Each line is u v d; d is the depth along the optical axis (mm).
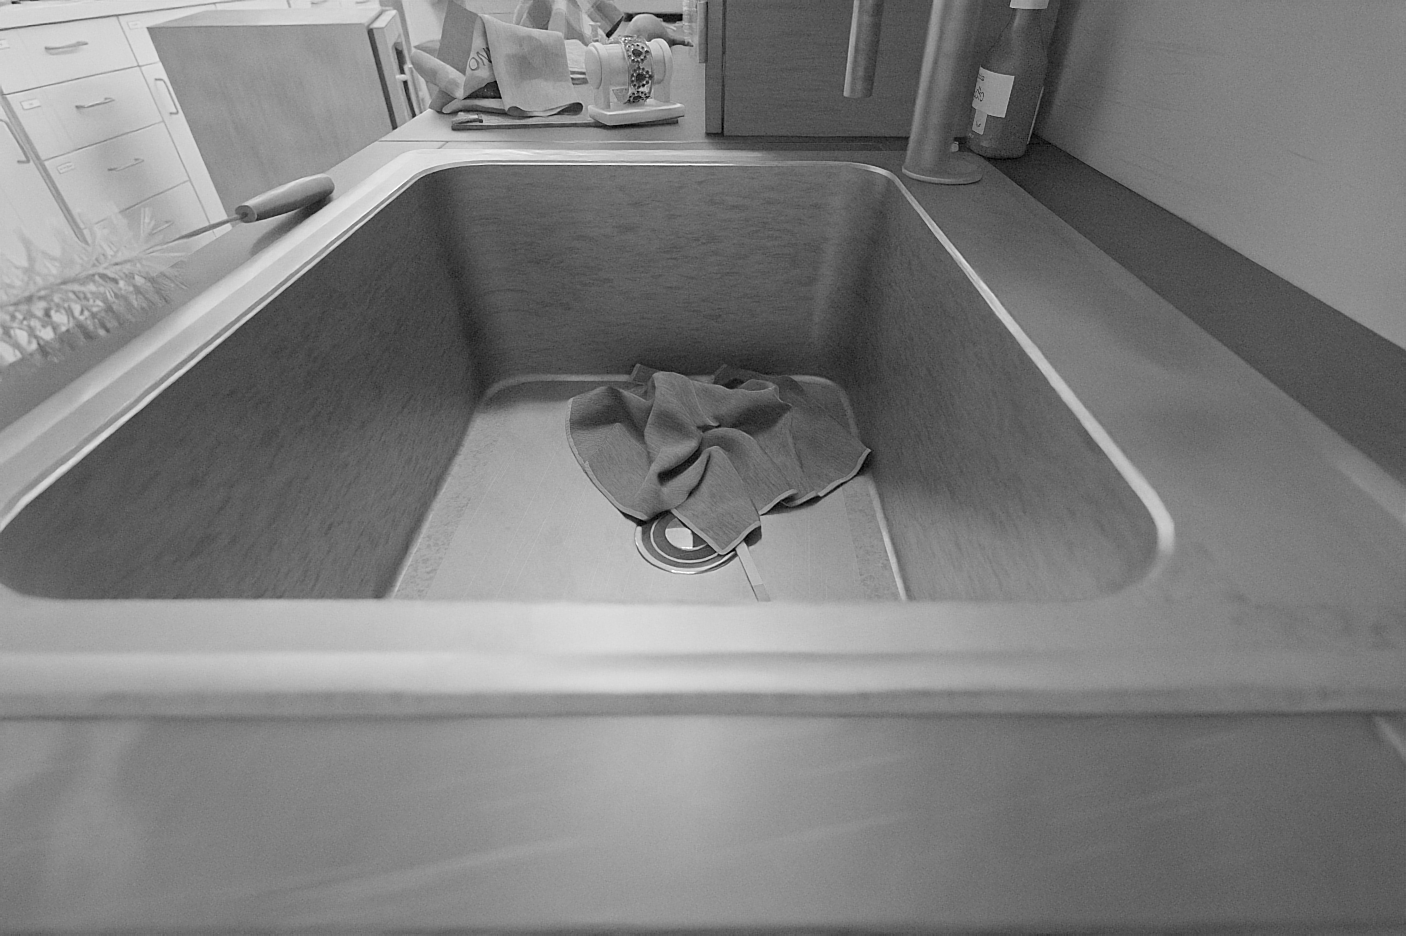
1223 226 471
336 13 2203
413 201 569
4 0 1989
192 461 322
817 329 712
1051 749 172
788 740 173
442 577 511
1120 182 588
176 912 142
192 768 167
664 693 179
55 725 175
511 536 546
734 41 659
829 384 734
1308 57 405
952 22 258
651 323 709
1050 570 310
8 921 140
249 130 2036
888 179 593
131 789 162
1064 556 300
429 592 499
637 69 718
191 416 323
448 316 632
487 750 171
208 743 172
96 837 154
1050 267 420
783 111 697
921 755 170
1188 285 407
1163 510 241
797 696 179
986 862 151
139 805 159
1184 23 509
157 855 151
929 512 465
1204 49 489
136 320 361
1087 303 379
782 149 668
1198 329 350
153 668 184
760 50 664
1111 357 329
